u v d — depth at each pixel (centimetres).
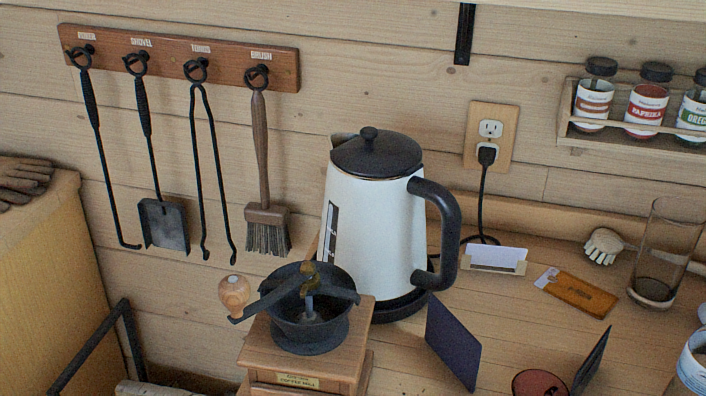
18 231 108.2
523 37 88.5
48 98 116.0
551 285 92.8
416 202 81.2
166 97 108.9
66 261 124.2
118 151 118.1
